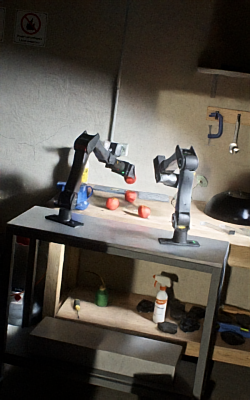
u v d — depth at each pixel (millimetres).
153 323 3820
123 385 3193
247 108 3923
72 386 3530
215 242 3271
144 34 3935
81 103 4086
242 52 3862
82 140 3288
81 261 4302
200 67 3715
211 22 3857
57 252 3662
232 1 3813
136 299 4135
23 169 4238
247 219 3628
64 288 4243
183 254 3027
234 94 3919
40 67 4082
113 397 3473
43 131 4164
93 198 3811
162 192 4116
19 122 4178
